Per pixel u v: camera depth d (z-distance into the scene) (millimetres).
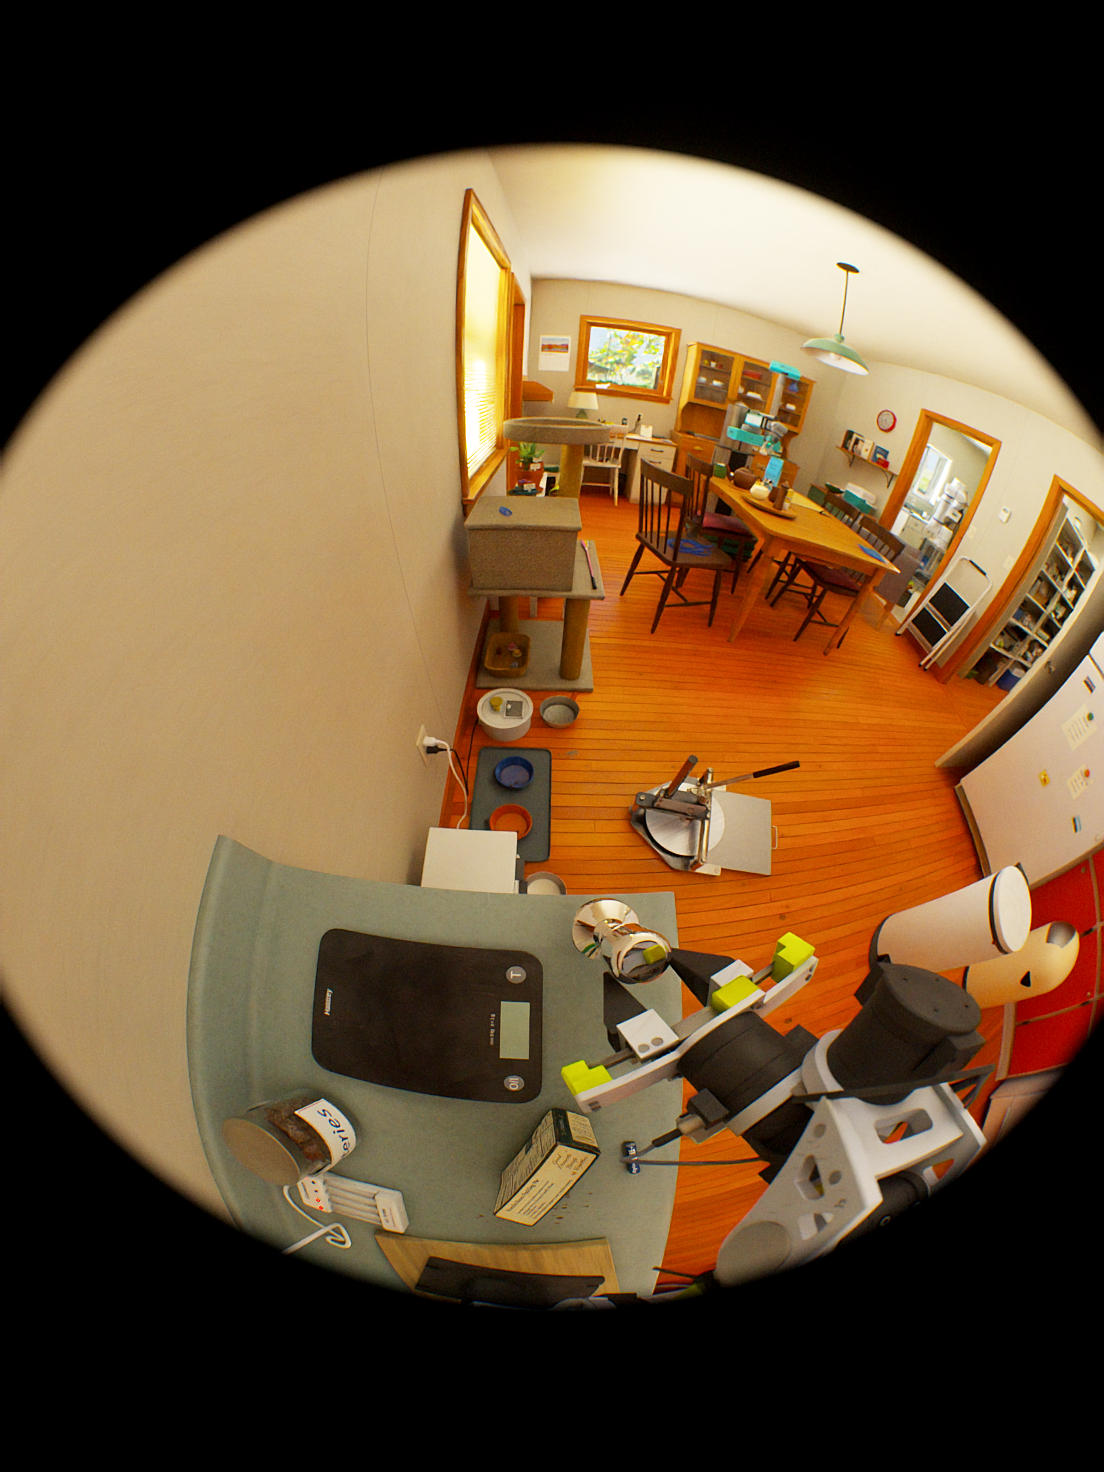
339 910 312
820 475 2970
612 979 213
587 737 1490
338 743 527
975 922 526
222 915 230
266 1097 155
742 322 1673
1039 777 732
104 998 68
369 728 640
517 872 811
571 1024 263
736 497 1570
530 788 1335
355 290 192
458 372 732
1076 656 582
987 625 1425
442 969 274
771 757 1470
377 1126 168
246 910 266
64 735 99
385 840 707
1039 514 640
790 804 1330
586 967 299
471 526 1005
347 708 553
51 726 86
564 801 1313
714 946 1000
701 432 2872
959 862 1102
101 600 119
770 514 1458
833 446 2579
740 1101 90
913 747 1550
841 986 856
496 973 276
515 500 1156
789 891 1107
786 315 1264
